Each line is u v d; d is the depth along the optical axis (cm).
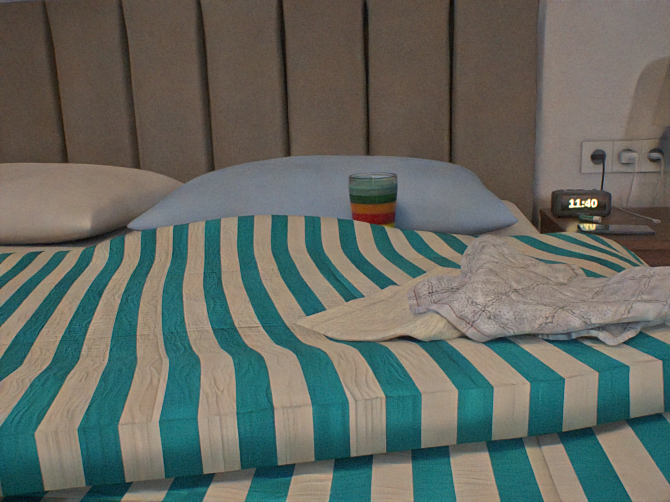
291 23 153.8
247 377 40.3
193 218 110.6
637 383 39.9
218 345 50.9
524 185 155.2
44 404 37.5
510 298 45.3
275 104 159.0
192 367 42.3
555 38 154.0
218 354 46.4
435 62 151.4
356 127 157.6
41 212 114.9
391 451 38.0
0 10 163.0
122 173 141.5
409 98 153.7
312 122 158.5
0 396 38.7
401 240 87.9
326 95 156.4
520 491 35.6
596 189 147.5
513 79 149.5
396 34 151.0
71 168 135.8
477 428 38.5
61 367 45.3
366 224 92.7
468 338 46.2
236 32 156.3
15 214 115.9
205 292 66.5
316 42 154.1
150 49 160.3
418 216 106.1
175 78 160.9
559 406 39.0
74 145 169.4
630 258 74.7
